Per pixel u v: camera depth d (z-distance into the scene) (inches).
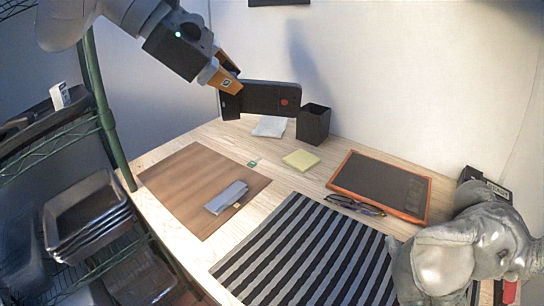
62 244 15.10
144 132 32.64
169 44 8.77
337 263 13.59
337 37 23.27
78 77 21.41
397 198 17.74
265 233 16.19
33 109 15.95
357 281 12.19
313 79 27.84
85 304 17.76
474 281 9.44
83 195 23.67
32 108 15.86
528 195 12.28
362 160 22.96
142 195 19.53
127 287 34.95
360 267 13.07
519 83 10.92
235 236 16.00
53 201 19.81
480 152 16.53
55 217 19.79
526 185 12.43
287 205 18.63
